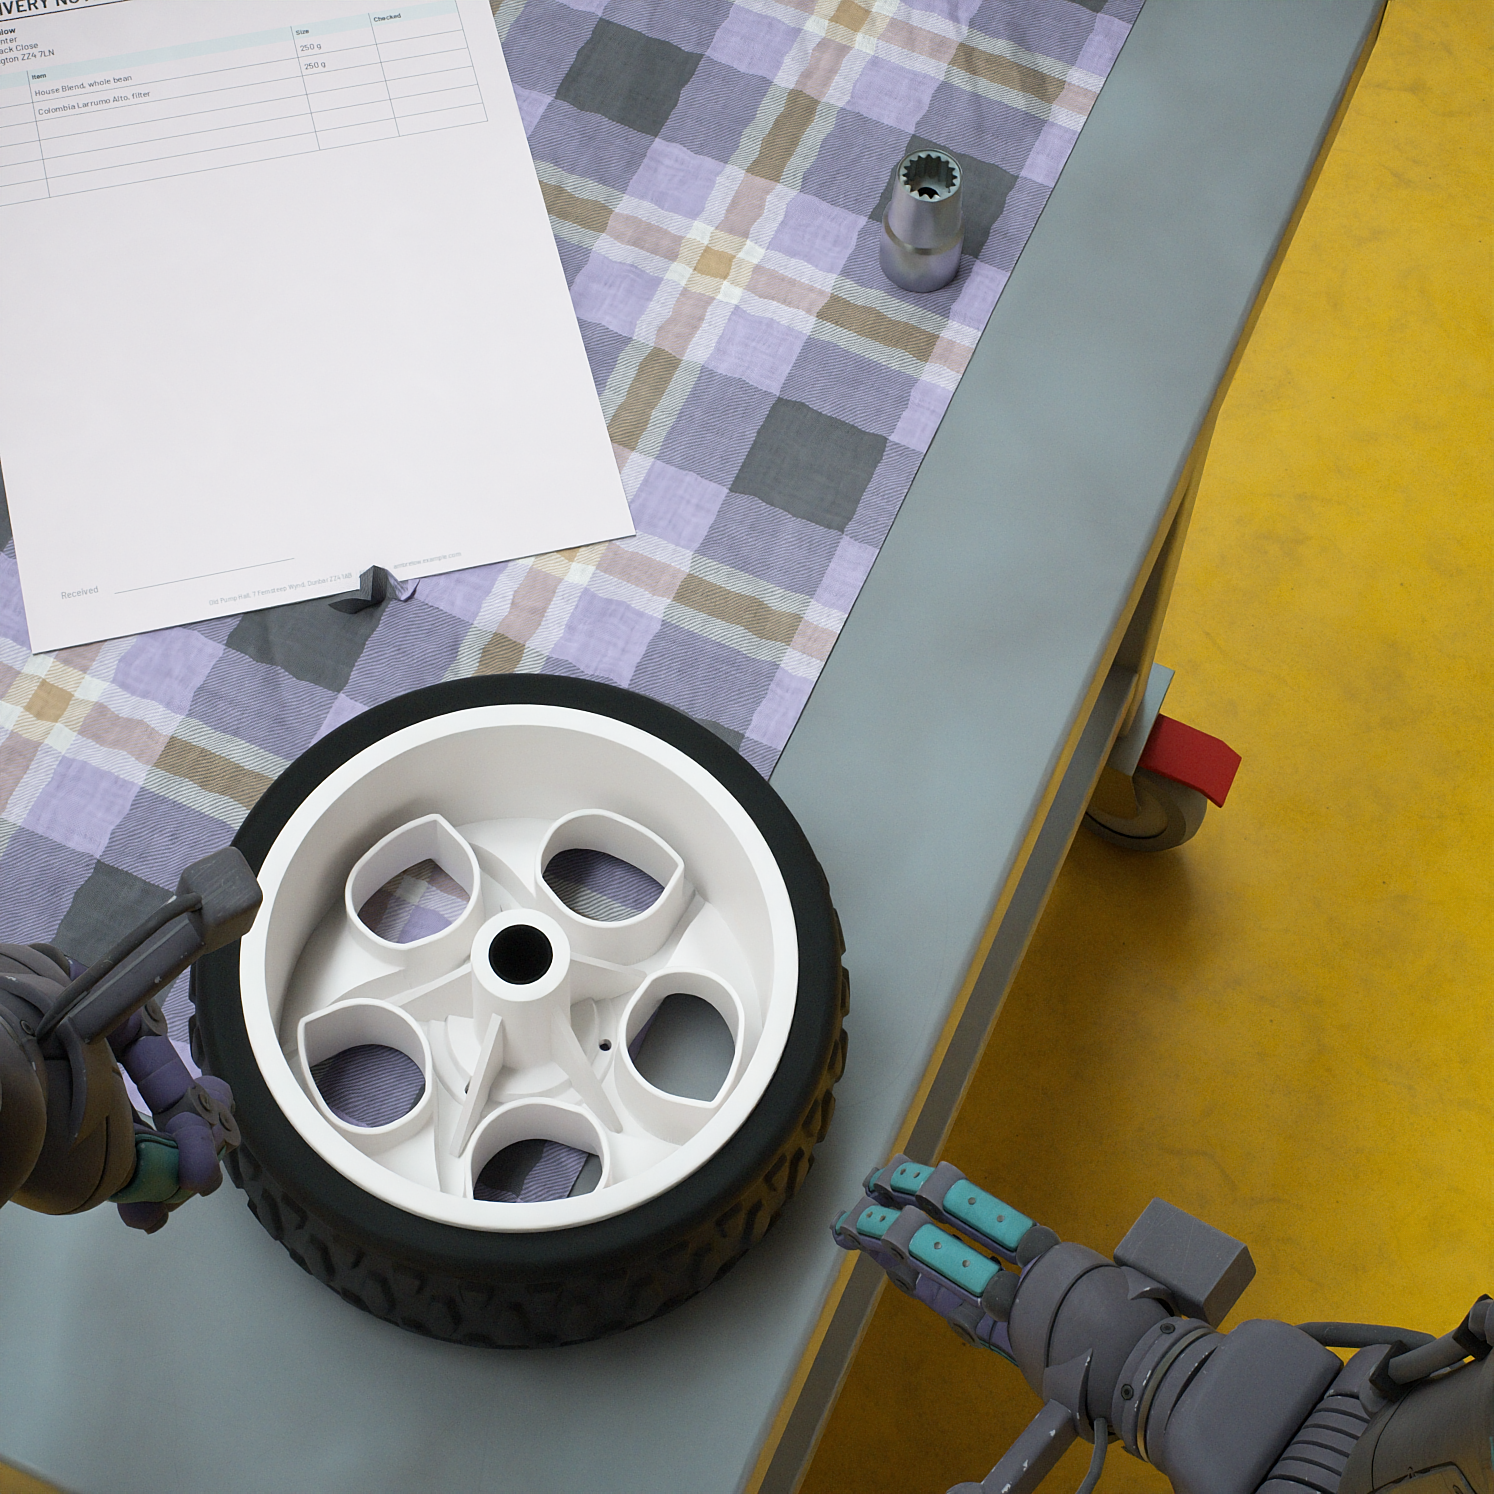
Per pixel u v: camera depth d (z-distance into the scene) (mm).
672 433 1142
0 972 659
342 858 1017
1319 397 2249
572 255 1179
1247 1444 799
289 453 1128
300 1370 966
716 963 1021
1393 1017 2012
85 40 1217
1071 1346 829
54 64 1211
